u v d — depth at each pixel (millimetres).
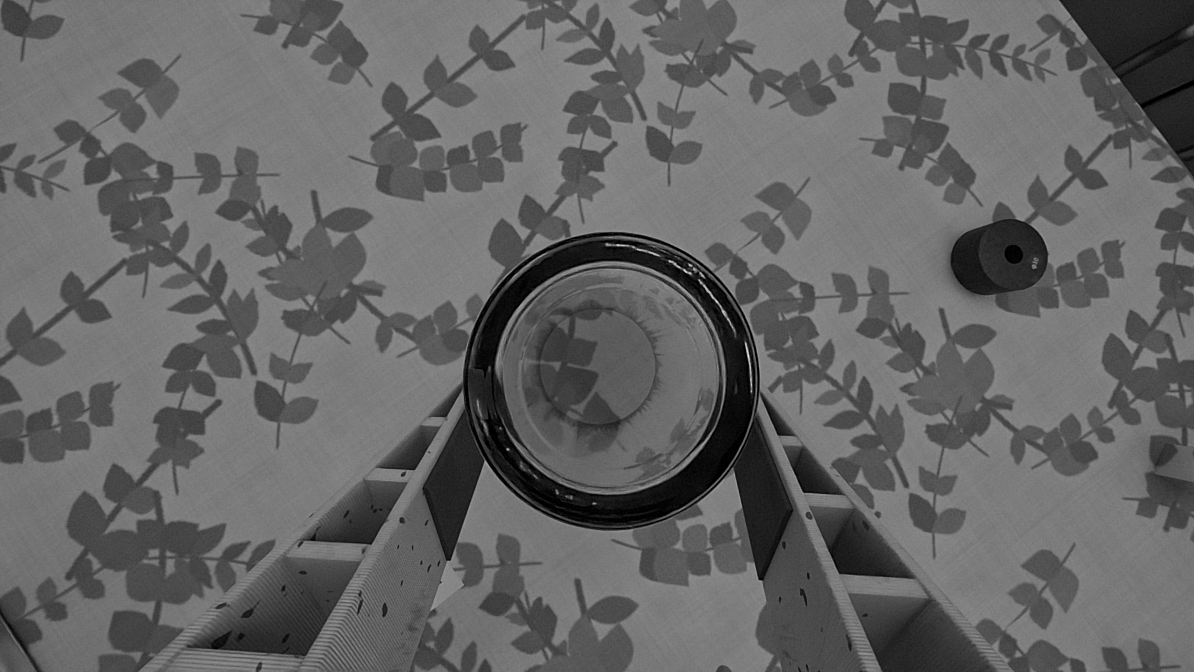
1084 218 252
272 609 58
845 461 235
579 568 224
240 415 222
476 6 244
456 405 87
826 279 242
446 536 78
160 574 215
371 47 239
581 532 226
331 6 240
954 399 240
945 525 235
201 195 229
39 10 232
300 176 232
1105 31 355
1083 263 250
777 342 238
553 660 220
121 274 224
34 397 218
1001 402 241
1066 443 241
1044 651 232
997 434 240
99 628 212
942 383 241
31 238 223
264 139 233
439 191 235
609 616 223
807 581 62
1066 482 240
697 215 241
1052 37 259
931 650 56
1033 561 236
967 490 237
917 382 240
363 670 55
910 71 253
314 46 238
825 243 243
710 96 246
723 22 250
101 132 229
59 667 210
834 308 241
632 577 225
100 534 215
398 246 232
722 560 228
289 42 237
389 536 61
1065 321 247
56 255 223
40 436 217
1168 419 245
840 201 245
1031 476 239
